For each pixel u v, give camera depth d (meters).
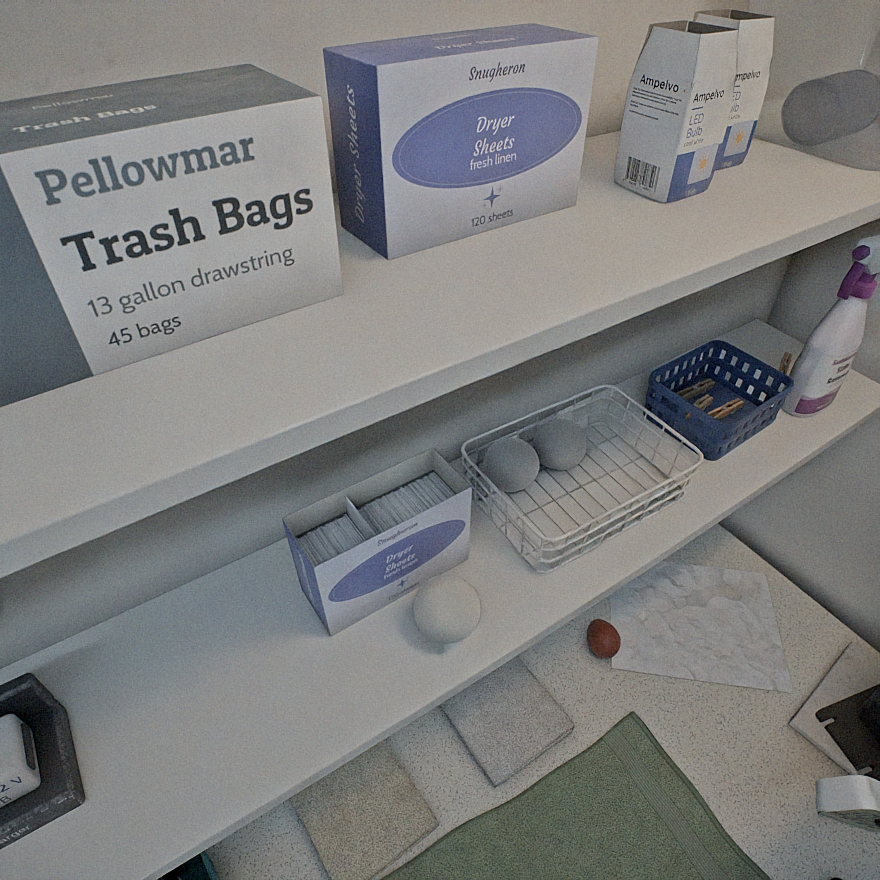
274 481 0.662
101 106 0.299
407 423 0.727
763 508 1.278
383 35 0.459
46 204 0.265
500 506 0.693
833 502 1.131
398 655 0.611
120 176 0.276
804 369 0.837
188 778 0.522
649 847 0.902
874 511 1.067
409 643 0.621
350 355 0.335
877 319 0.945
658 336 0.929
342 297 0.381
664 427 0.770
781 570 1.296
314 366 0.327
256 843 0.910
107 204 0.279
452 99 0.375
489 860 0.892
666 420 0.845
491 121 0.400
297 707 0.571
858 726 1.010
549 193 0.466
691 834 0.913
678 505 0.757
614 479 0.785
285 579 0.678
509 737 1.006
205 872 0.878
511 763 0.975
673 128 0.458
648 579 1.267
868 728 1.004
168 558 0.639
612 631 1.117
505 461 0.726
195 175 0.294
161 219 0.297
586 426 0.858
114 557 0.599
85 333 0.306
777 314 1.089
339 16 0.434
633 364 0.935
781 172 0.555
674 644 1.156
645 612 1.209
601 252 0.427
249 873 0.880
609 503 0.760
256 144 0.302
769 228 0.461
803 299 1.037
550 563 0.694
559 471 0.802
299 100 0.302
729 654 1.139
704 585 1.254
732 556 1.309
